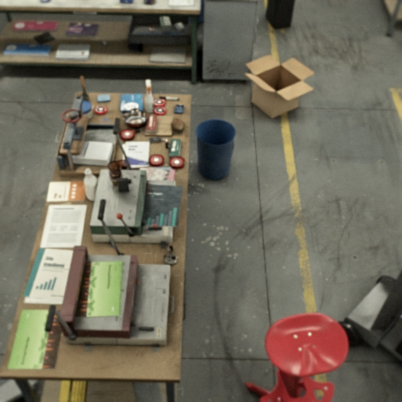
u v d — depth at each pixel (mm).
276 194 4281
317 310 3590
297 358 2586
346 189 4329
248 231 4027
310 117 4921
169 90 5155
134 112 3551
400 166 4514
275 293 3672
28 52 5104
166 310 2530
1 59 5073
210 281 3728
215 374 3284
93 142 3278
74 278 2464
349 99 5106
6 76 5263
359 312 3442
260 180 4380
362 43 5752
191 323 3511
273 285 3715
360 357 3373
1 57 5095
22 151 4563
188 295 3651
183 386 3231
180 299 2654
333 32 5889
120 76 5292
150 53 5178
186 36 5208
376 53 5630
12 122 4810
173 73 5339
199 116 4905
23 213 4109
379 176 4432
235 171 4444
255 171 4448
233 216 4122
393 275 3785
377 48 5693
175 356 2455
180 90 5158
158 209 2939
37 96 5062
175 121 3447
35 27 5413
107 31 5425
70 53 5090
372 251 3922
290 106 4939
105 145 3262
